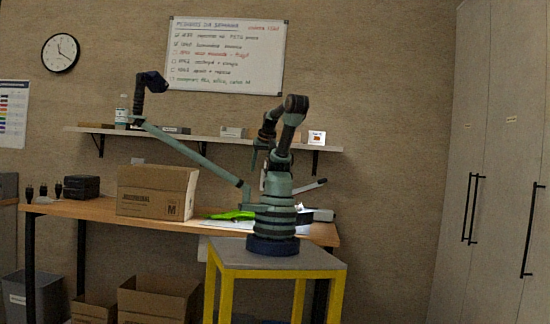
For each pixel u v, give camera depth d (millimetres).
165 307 2052
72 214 1880
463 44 2095
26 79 2527
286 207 1450
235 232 1812
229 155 2415
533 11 1328
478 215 1740
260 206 1435
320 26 2355
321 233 1897
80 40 2487
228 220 2029
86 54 2485
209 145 2425
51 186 2522
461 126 2070
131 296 2060
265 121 1650
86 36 2483
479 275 1639
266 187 1473
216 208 2386
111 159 2481
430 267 2324
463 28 2100
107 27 2469
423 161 2318
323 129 2365
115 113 2473
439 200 2313
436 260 2249
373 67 2333
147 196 1890
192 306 2206
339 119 2356
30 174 2535
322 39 2355
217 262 1411
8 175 2423
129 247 2481
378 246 2349
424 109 2311
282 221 1438
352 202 2358
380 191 2343
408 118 2321
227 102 2411
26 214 1936
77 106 2495
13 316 2252
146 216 1893
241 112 2404
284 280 2401
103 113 2480
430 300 2247
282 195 1455
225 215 2045
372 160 2344
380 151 2339
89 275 2511
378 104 2335
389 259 2345
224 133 2228
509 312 1325
